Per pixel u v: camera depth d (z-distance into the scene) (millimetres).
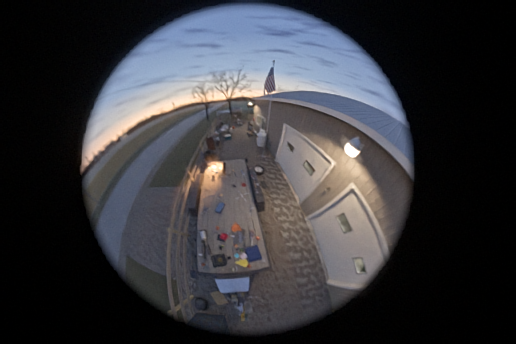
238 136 8376
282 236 2536
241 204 2959
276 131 4970
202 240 1948
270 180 4491
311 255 1802
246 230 2313
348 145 879
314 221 2572
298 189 3734
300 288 932
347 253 816
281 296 845
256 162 5510
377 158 553
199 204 2864
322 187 2224
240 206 2902
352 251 701
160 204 2985
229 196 3170
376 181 584
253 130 8759
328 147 1884
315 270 1308
